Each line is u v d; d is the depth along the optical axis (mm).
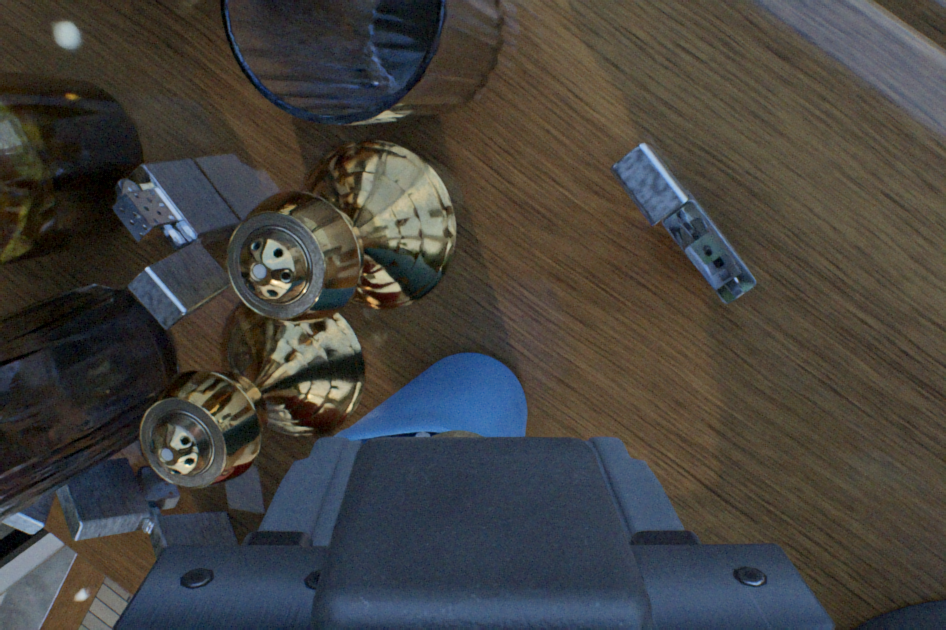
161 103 321
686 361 296
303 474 143
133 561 398
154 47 315
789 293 279
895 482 288
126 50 318
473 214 301
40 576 1655
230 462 257
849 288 273
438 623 64
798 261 275
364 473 86
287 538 120
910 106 252
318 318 241
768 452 297
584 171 285
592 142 282
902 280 268
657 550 108
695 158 275
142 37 315
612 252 291
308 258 225
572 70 277
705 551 107
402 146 300
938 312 268
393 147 299
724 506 308
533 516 77
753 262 279
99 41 320
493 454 91
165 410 255
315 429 340
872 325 275
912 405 279
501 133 289
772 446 296
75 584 1636
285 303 231
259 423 266
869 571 300
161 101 321
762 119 265
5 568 1292
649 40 268
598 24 270
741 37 260
